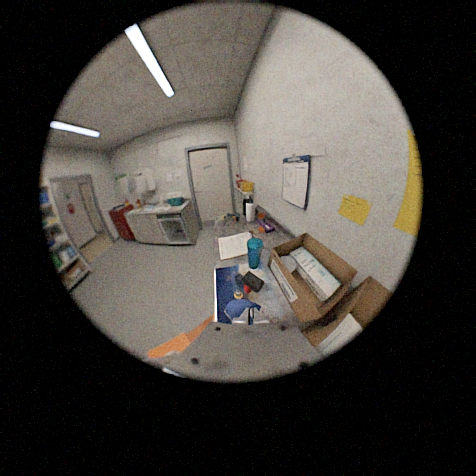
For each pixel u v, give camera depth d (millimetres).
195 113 1315
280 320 102
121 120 625
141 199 1680
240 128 1394
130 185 1552
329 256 202
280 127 503
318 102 185
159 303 402
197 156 1821
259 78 459
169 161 1655
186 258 1223
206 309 472
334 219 239
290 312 119
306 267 248
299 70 153
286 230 566
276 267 291
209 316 397
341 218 205
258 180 1076
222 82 696
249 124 1000
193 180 1925
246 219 901
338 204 223
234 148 1824
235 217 886
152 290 529
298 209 483
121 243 1162
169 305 424
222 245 577
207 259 1233
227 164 1966
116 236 1210
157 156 1561
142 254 1089
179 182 1799
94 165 728
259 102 630
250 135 1055
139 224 1257
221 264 423
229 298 228
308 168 360
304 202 406
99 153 821
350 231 156
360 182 126
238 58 351
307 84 175
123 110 493
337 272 138
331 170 245
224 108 1309
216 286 288
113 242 1061
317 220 336
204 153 1831
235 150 1837
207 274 953
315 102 198
